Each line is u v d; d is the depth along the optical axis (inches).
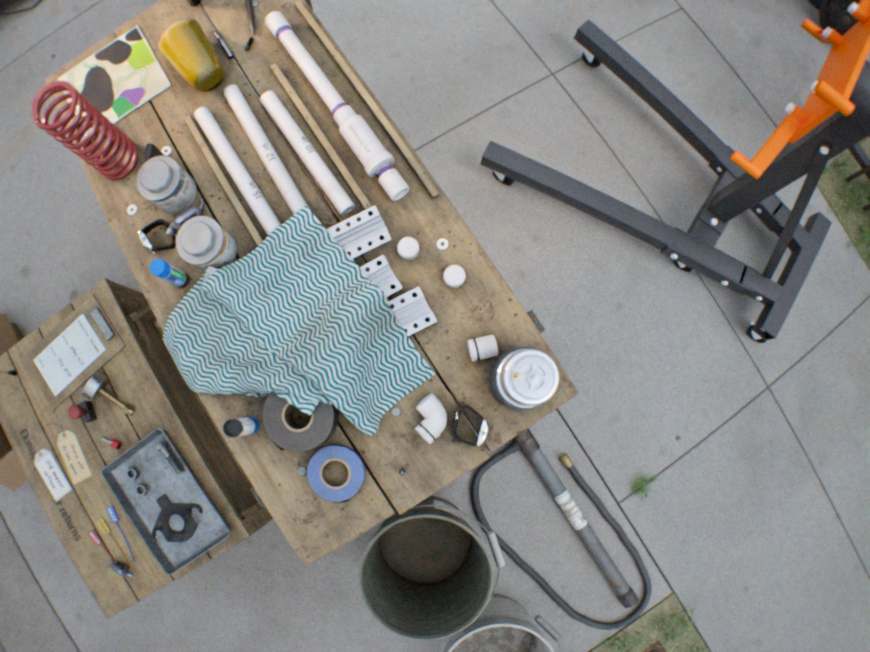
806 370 64.02
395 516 50.89
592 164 67.08
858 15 33.52
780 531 61.44
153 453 44.52
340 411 31.34
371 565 53.13
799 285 59.43
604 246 65.77
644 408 63.37
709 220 60.32
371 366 32.94
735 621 59.99
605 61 64.26
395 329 33.32
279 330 32.99
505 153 61.02
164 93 36.21
